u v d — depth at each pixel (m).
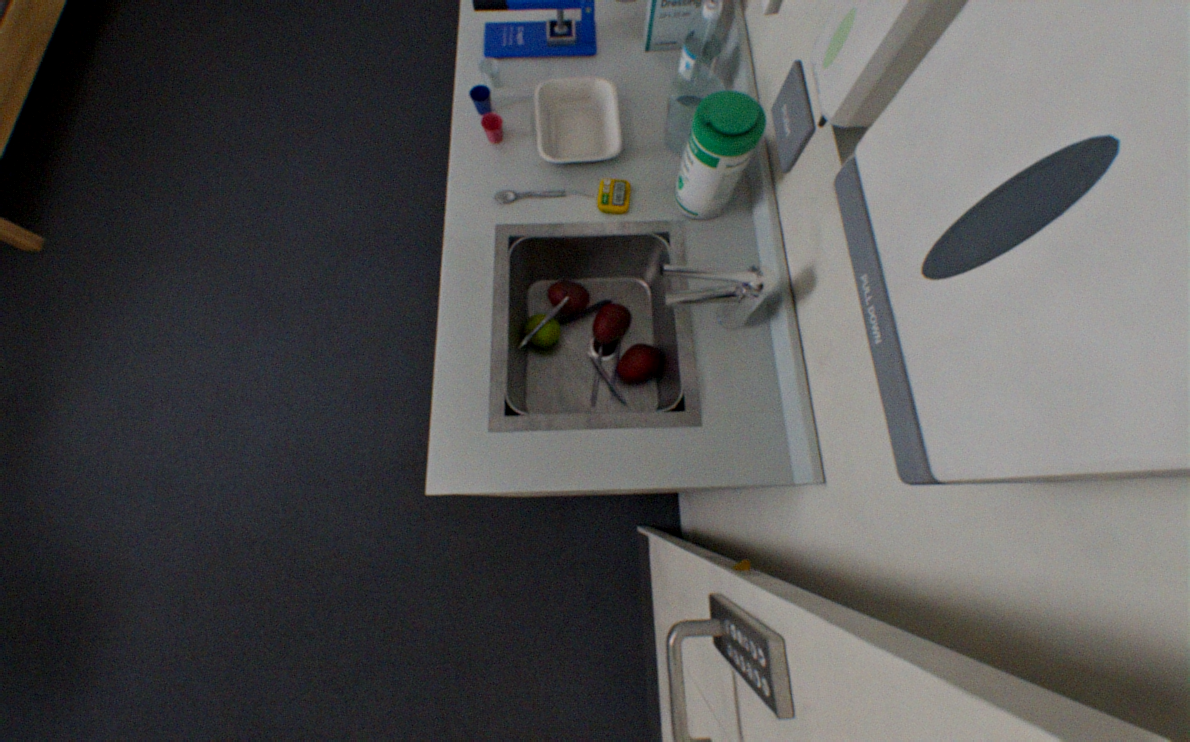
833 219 0.607
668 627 0.983
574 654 1.422
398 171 1.945
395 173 1.942
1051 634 0.336
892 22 0.363
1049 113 0.221
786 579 0.777
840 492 0.607
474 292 0.792
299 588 1.477
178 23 2.194
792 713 0.388
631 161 0.871
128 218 1.880
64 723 1.372
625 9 0.986
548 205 0.843
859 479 0.565
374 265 1.816
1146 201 0.184
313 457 1.598
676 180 0.858
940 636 0.442
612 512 1.543
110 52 2.142
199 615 1.455
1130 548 0.286
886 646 0.275
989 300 0.256
